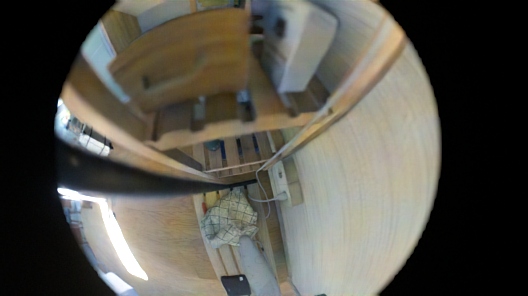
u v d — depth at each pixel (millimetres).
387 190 59
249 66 149
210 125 109
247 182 601
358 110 107
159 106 108
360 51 58
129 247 315
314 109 128
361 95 83
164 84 65
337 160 172
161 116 767
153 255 371
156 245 419
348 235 117
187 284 318
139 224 449
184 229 513
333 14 50
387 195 57
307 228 283
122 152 619
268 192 639
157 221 497
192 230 518
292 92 134
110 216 363
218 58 78
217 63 83
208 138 138
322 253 182
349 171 142
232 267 334
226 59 81
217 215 370
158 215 515
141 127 93
